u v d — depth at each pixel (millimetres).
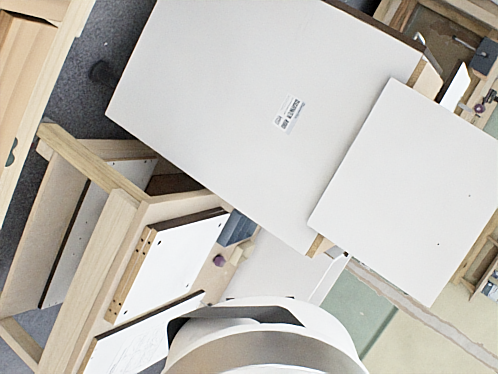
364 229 1229
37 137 1479
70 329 1378
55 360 1414
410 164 1176
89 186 1580
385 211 1206
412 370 3658
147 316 1585
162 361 3958
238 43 1371
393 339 3709
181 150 1462
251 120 1368
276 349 148
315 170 1304
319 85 1287
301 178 1321
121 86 1536
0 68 368
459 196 1133
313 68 1290
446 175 1143
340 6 1252
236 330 161
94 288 1329
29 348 1543
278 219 1353
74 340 1374
